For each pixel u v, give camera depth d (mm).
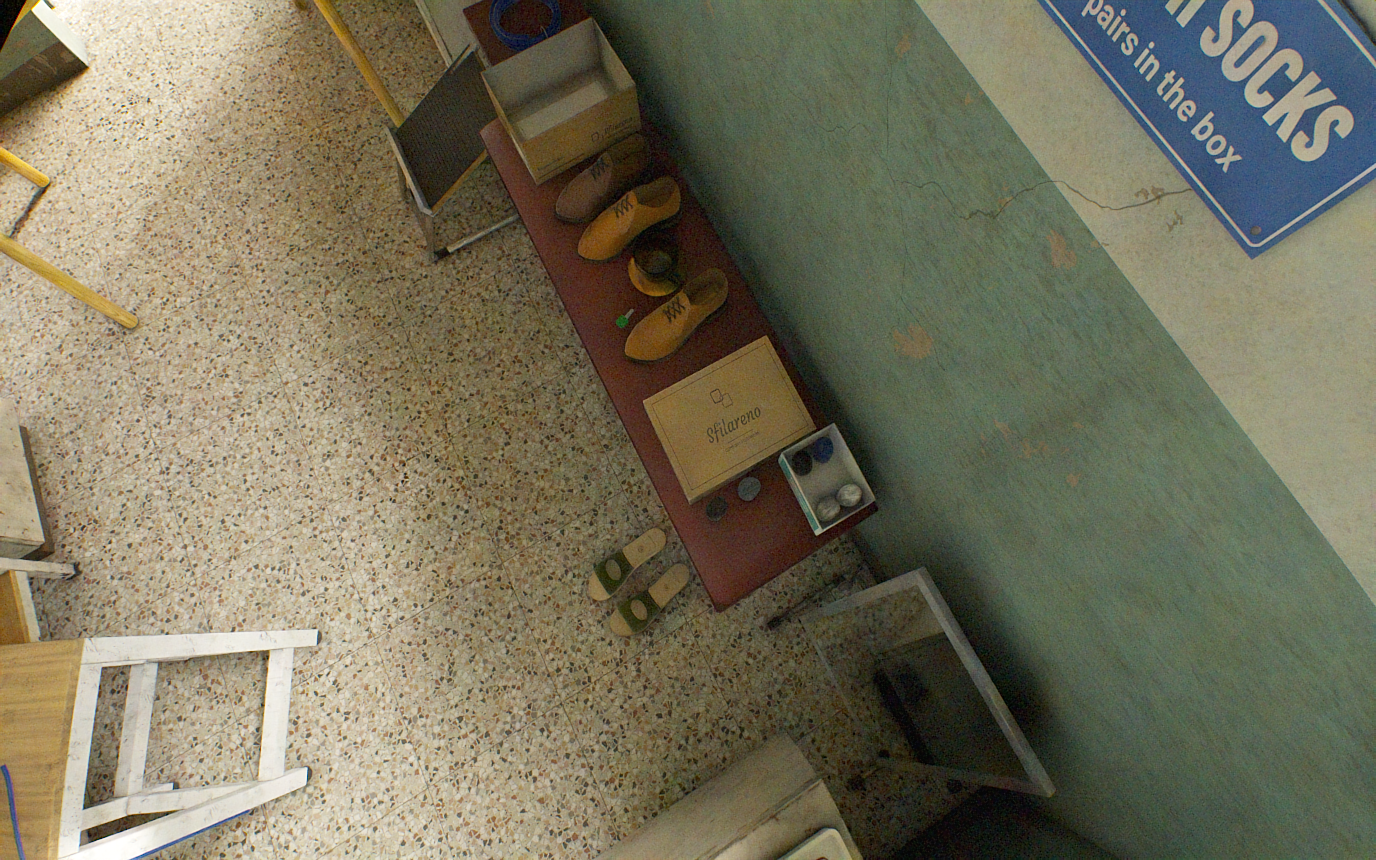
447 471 1633
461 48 1655
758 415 1160
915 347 856
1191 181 412
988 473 829
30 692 906
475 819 1420
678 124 1359
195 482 1620
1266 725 576
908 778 1448
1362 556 425
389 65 1974
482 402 1683
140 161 1875
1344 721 496
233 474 1626
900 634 1110
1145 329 503
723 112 1099
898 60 626
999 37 505
